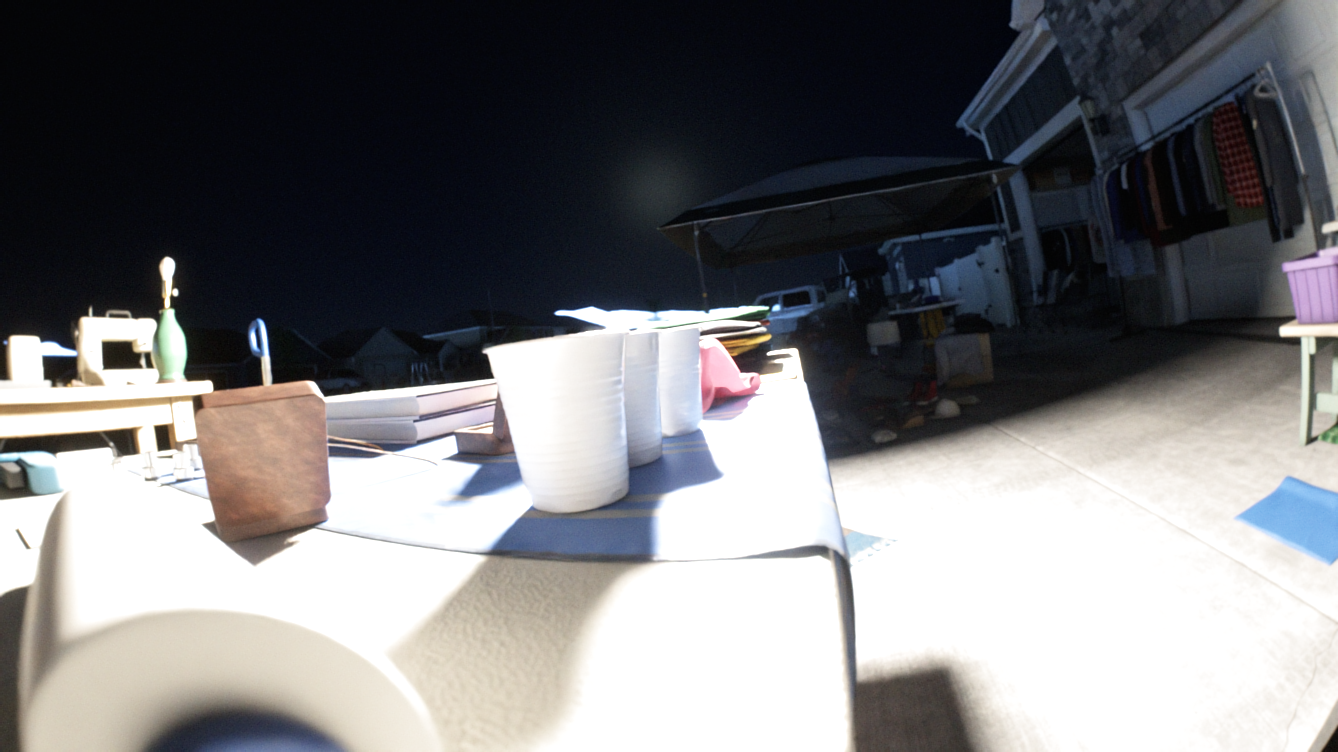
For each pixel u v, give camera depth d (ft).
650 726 0.224
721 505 0.624
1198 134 6.604
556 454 0.670
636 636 0.335
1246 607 1.108
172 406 3.825
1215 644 1.099
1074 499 4.146
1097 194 12.312
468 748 0.202
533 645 0.330
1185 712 0.851
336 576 0.456
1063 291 17.276
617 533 0.574
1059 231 23.052
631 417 0.910
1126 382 7.596
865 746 2.016
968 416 9.351
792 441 0.899
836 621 0.310
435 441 1.543
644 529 0.577
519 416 0.686
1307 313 2.006
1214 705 0.705
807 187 18.423
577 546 0.542
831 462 8.647
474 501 0.778
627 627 0.351
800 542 0.446
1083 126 16.293
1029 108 19.827
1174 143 7.754
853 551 4.853
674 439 1.141
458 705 0.246
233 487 0.514
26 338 2.477
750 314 3.640
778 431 1.023
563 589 0.434
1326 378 2.338
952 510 5.167
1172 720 0.880
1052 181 23.646
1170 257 11.240
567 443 0.670
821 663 0.258
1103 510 3.601
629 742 0.210
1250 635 0.880
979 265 30.514
